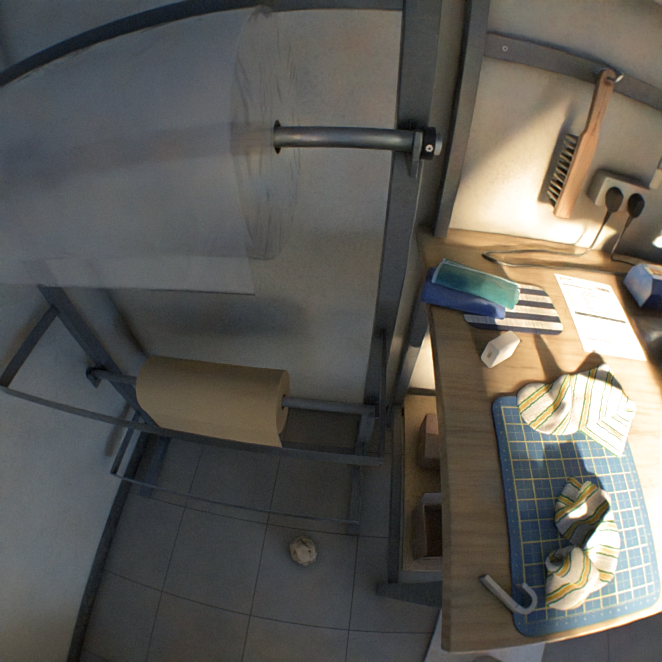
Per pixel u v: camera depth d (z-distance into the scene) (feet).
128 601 2.833
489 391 1.423
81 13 1.334
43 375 2.497
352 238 2.567
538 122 1.680
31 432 2.324
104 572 3.024
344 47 1.562
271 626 2.797
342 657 2.567
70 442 2.823
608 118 1.519
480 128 1.798
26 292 2.257
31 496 2.230
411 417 3.720
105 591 2.868
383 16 1.401
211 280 3.074
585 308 1.773
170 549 3.319
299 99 1.824
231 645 2.628
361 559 3.302
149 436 4.307
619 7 0.995
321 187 2.275
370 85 1.715
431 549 2.720
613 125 1.540
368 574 3.183
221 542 3.421
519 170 1.946
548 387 1.408
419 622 2.781
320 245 2.653
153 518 3.559
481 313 1.710
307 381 4.170
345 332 3.399
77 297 2.901
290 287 3.031
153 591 2.957
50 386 2.583
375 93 1.748
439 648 2.536
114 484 3.504
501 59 1.457
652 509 0.952
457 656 2.449
